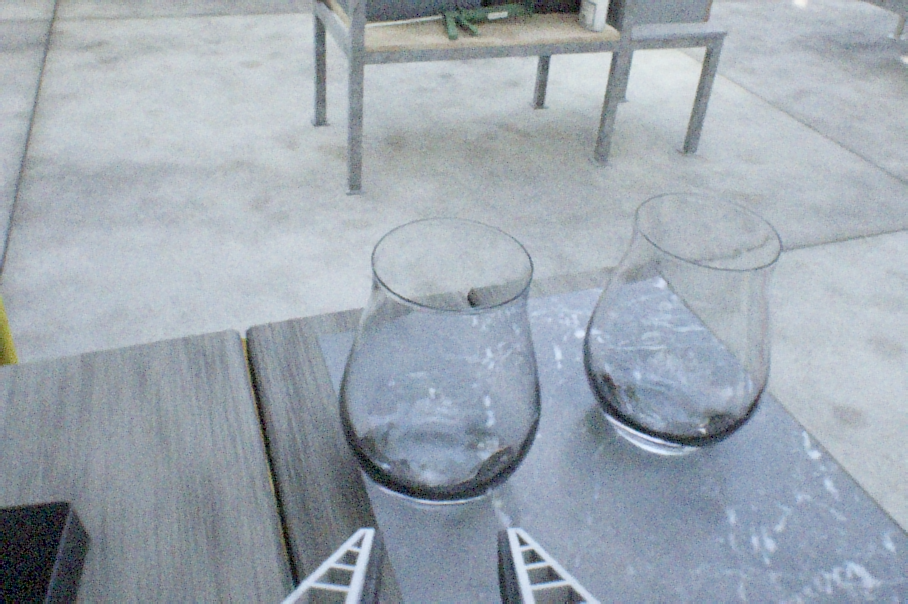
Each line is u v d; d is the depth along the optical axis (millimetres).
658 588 311
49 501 323
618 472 360
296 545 316
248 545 313
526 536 167
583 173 2525
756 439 386
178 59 3087
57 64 2940
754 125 2997
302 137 2580
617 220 2282
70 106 2635
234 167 2364
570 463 363
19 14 3386
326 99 2868
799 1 4769
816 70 3640
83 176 2243
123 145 2426
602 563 319
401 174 2415
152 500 327
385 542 319
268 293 1847
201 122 2614
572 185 2447
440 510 334
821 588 317
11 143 2377
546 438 375
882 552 335
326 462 352
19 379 380
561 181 2464
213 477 340
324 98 2635
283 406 379
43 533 285
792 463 374
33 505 295
